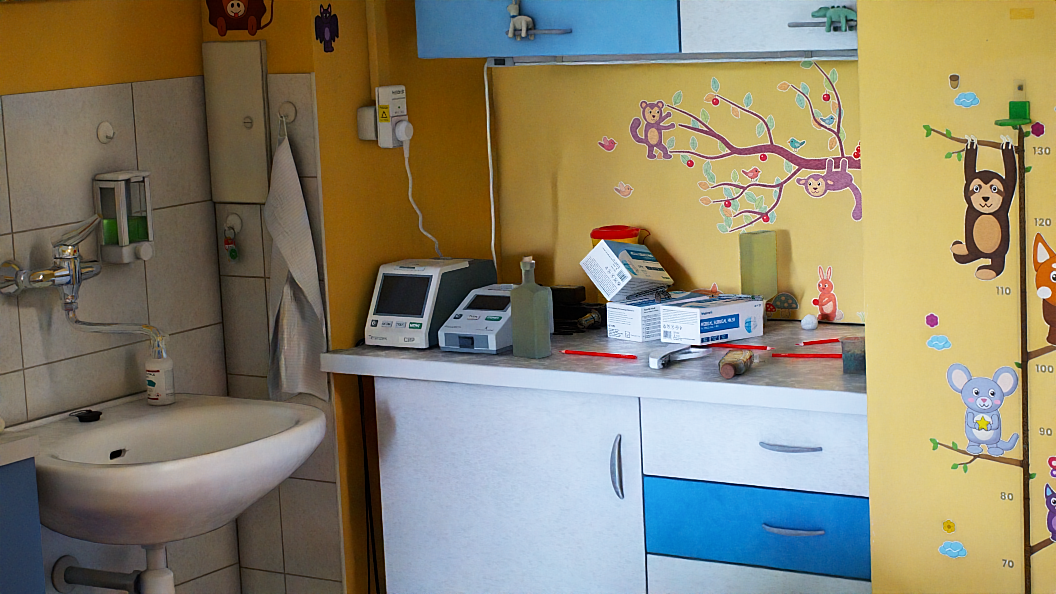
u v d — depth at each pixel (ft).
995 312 10.549
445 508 14.069
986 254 10.526
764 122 14.664
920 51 10.564
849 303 14.516
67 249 13.337
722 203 14.931
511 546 13.823
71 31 13.716
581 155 15.501
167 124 14.410
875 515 11.064
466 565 14.043
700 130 14.942
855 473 12.410
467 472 13.928
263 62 14.384
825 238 14.543
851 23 12.681
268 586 15.057
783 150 14.617
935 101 10.559
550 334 14.490
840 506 12.494
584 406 13.361
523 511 13.731
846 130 14.344
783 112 14.577
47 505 12.469
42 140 13.522
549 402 13.499
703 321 13.850
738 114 14.763
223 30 14.573
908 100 10.635
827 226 14.522
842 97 14.325
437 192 15.345
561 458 13.512
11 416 13.414
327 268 14.402
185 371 14.651
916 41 10.567
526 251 15.881
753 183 14.777
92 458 13.232
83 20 13.795
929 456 10.852
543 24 13.968
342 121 14.462
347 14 14.456
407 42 14.993
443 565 14.146
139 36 14.203
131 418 13.605
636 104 15.191
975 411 10.677
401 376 14.024
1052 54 10.205
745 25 13.178
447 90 15.388
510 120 15.790
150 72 14.299
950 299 10.667
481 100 15.725
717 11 13.268
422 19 14.483
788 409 12.587
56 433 13.258
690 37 13.397
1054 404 10.452
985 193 10.484
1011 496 10.642
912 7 10.553
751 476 12.787
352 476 14.711
